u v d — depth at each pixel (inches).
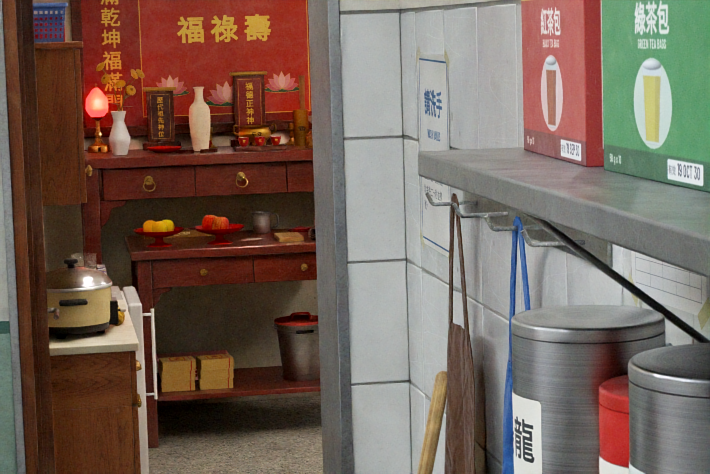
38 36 220.72
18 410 169.54
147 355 313.96
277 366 341.84
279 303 353.27
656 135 47.75
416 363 116.43
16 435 169.75
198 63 345.08
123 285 347.65
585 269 78.80
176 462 304.67
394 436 119.18
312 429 326.90
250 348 353.21
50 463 178.97
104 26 341.32
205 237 329.66
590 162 53.50
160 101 340.91
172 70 344.37
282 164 329.81
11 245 167.83
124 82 327.35
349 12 115.81
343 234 116.93
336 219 116.75
